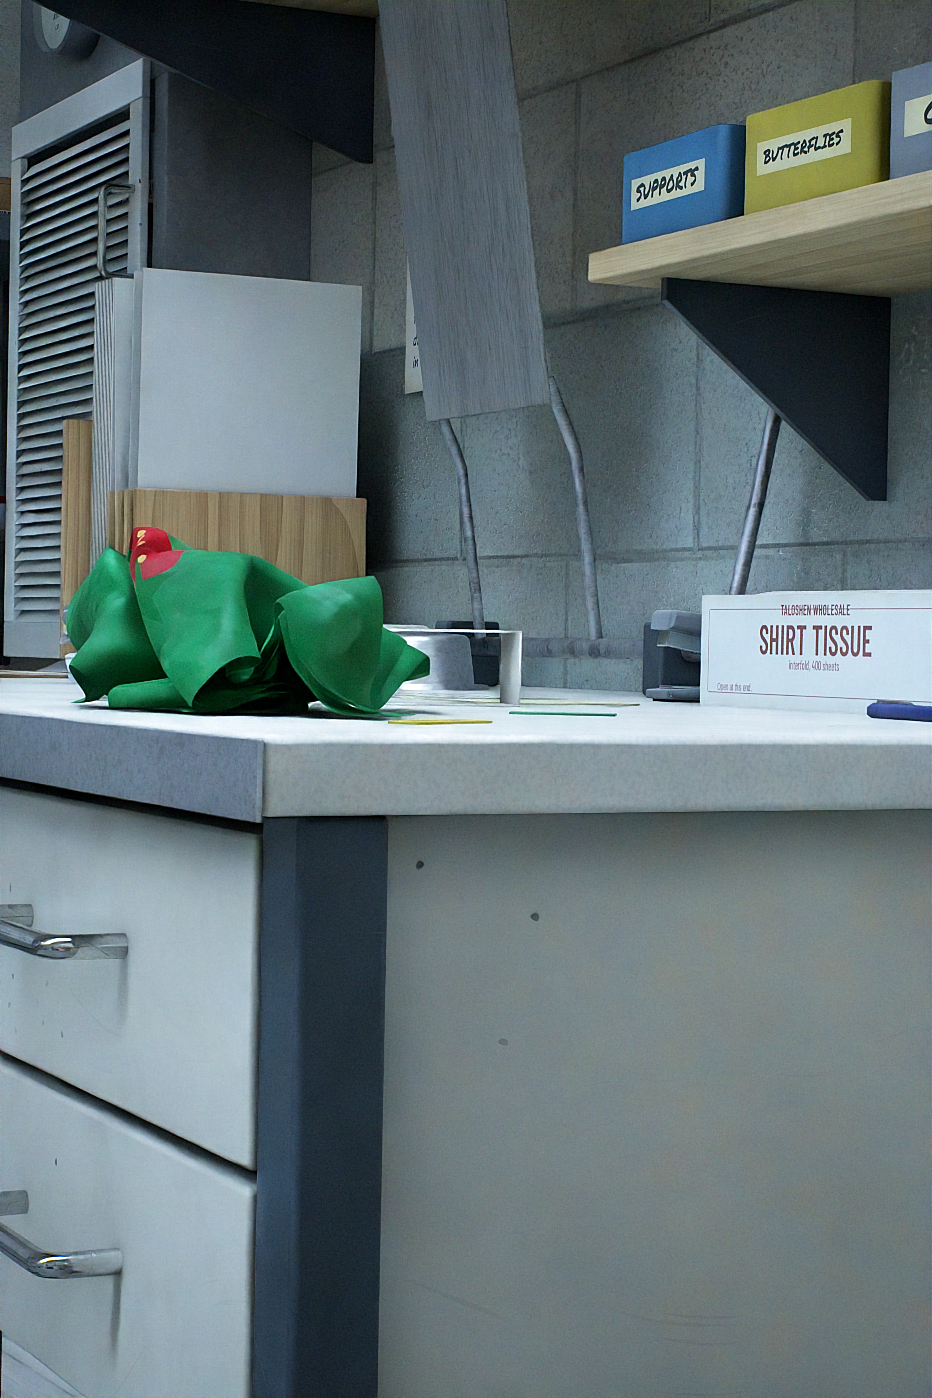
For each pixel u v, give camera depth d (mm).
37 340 3051
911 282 1785
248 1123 1104
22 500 3114
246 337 2480
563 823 1157
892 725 1339
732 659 1701
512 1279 1152
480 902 1141
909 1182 1244
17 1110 1380
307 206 2770
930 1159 1249
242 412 2482
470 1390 1145
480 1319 1146
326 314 2515
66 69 2980
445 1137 1136
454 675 2083
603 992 1169
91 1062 1278
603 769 1108
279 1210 1074
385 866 1077
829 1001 1221
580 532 2072
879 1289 1238
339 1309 1072
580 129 2269
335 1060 1069
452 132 2125
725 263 1714
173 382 2451
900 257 1673
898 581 1862
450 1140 1137
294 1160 1063
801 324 1830
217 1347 1132
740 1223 1203
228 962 1124
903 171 1524
